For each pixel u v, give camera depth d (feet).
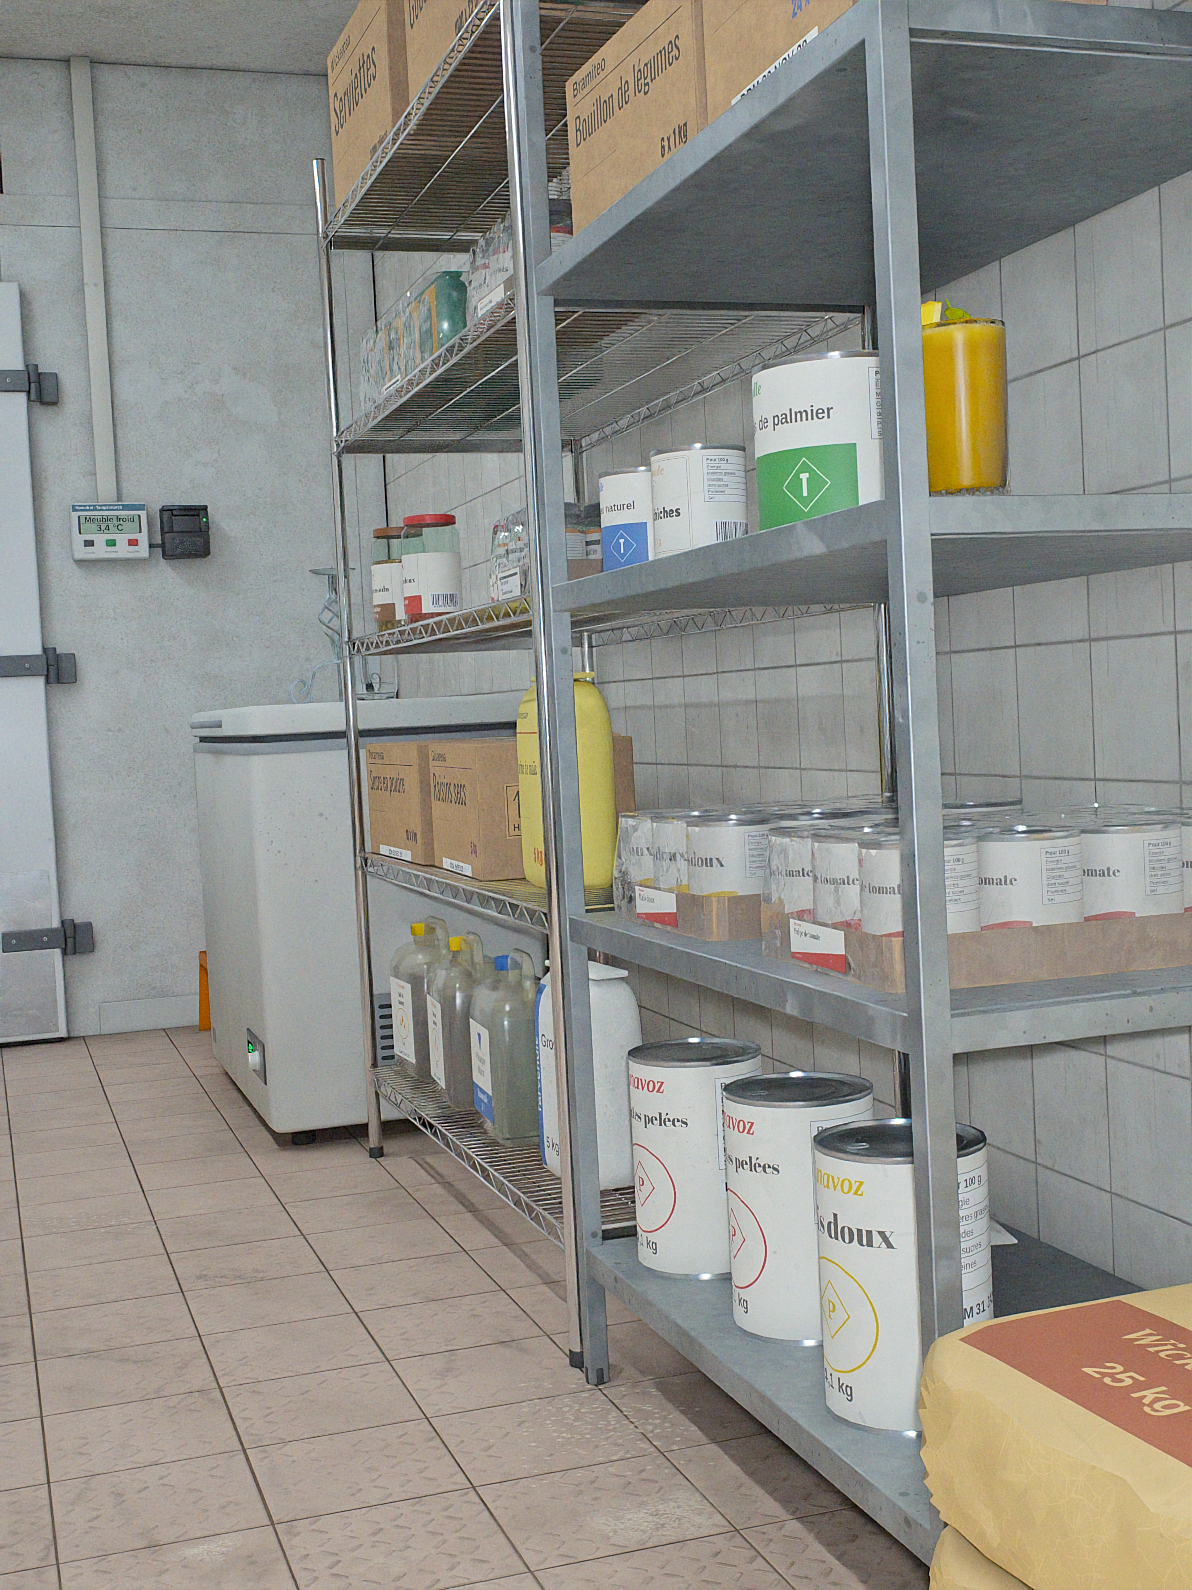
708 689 10.113
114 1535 6.244
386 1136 11.996
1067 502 4.682
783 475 5.489
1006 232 6.564
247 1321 8.414
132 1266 9.371
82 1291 8.994
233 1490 6.562
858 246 6.658
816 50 4.803
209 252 16.710
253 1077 12.327
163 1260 9.449
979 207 6.203
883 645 7.944
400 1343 8.013
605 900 7.787
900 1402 5.316
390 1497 6.437
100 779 16.545
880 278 4.541
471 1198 10.351
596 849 8.239
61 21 15.419
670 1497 6.318
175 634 16.713
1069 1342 4.019
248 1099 13.408
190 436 16.704
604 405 11.417
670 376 9.650
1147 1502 3.369
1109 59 4.793
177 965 16.803
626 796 9.111
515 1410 7.177
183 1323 8.433
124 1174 11.326
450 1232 9.693
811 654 8.861
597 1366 7.397
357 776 11.311
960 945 5.019
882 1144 5.499
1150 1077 6.488
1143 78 4.959
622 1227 7.657
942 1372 4.047
